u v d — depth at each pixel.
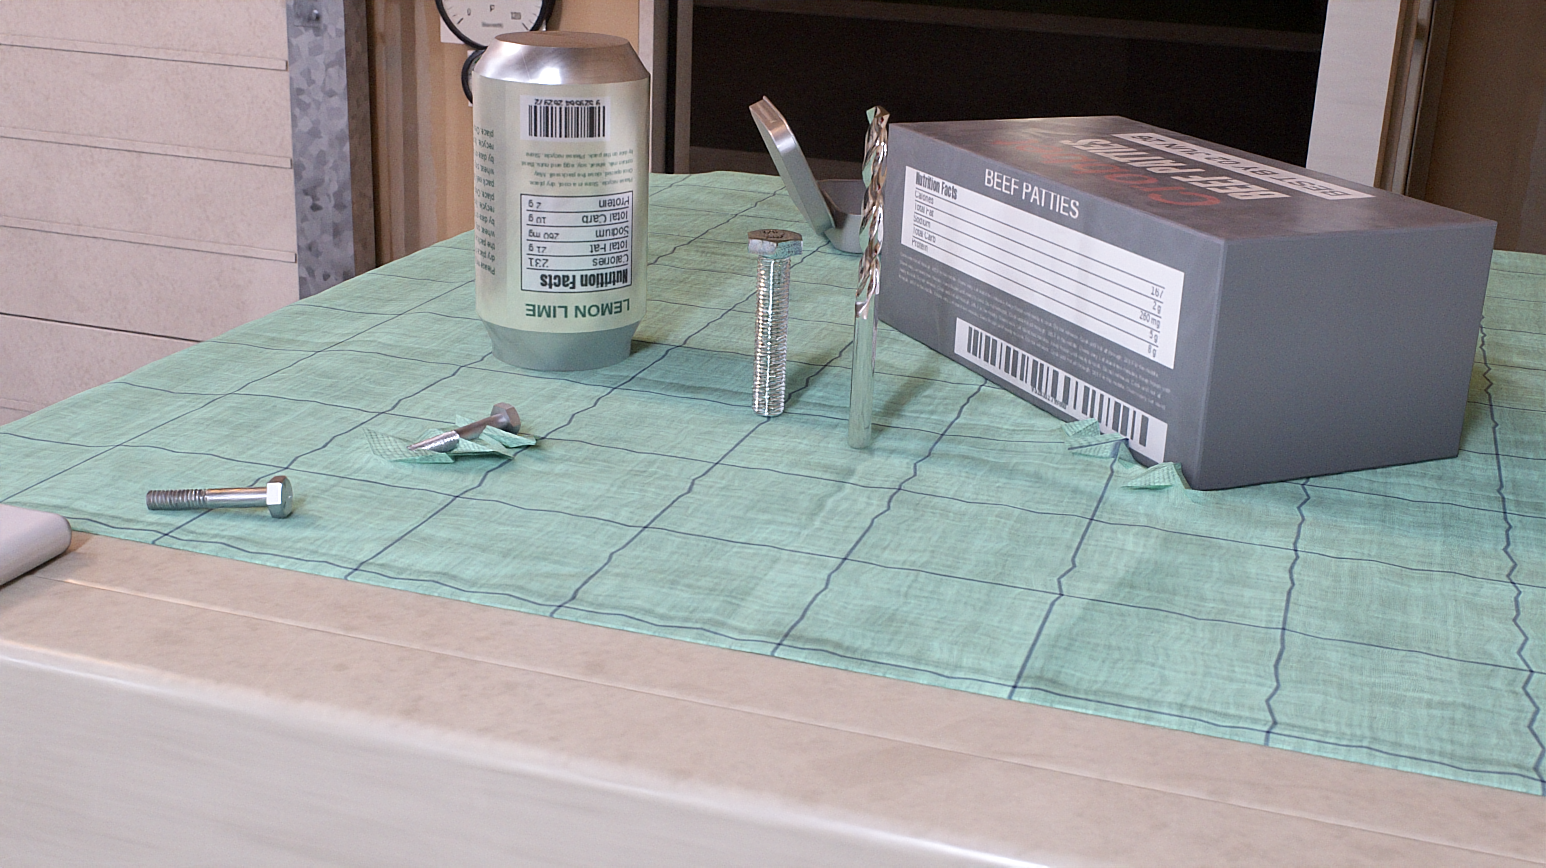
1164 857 0.392
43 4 2.514
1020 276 0.684
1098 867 0.389
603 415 0.656
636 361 0.721
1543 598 0.532
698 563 0.531
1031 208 0.672
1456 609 0.522
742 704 0.451
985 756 0.432
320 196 2.465
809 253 0.909
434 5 2.386
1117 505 0.590
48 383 2.709
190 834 0.463
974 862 0.394
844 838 0.403
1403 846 0.400
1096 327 0.642
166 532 0.537
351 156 2.361
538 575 0.519
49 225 2.620
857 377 0.624
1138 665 0.479
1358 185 0.673
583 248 0.684
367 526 0.548
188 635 0.475
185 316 2.595
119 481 0.575
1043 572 0.535
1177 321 0.600
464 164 2.442
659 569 0.526
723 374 0.709
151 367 0.702
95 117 2.543
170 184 2.537
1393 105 1.325
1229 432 0.599
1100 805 0.412
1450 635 0.505
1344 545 0.565
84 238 2.610
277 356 0.720
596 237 0.684
